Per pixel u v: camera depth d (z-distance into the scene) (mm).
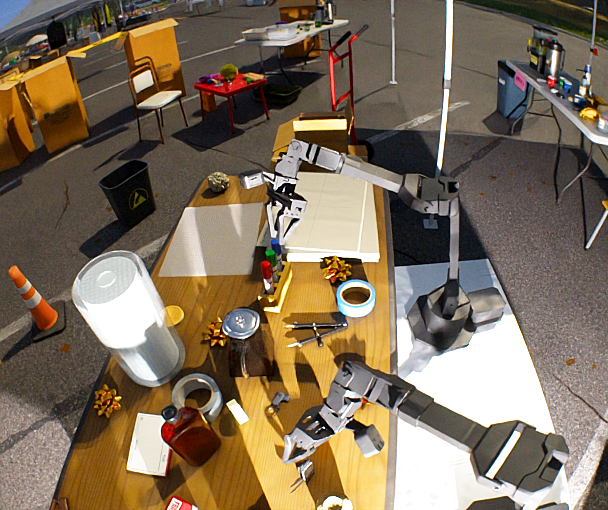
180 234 1298
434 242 2243
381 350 888
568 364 1468
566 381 1403
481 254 2125
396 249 2228
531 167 2850
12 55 9505
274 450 718
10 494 1099
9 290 2215
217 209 1390
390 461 673
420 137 3321
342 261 1095
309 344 923
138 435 735
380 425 740
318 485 649
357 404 571
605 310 1653
